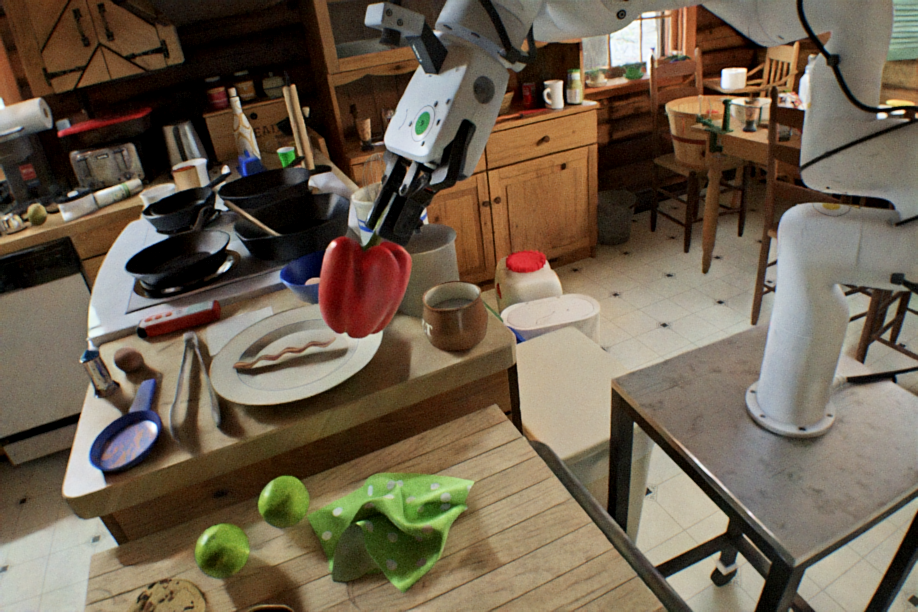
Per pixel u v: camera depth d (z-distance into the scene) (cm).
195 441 70.9
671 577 136.8
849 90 58.0
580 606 51.1
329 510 65.5
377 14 41.2
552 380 122.6
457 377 79.6
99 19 177.3
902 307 193.7
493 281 285.2
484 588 54.3
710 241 257.1
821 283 63.0
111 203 192.2
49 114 206.4
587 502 68.5
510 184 261.1
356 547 59.7
